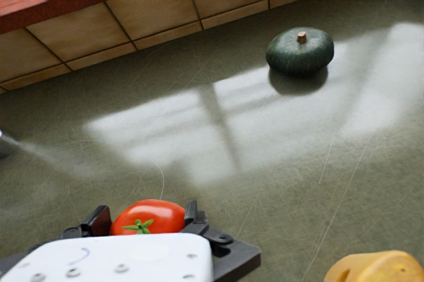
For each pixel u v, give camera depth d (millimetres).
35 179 335
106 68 418
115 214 294
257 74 361
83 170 330
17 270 146
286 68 322
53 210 310
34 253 164
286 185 279
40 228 301
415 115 294
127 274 134
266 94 342
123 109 369
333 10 398
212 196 286
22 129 382
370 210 254
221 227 269
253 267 172
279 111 326
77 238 192
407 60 332
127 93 383
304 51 306
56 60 406
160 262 144
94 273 136
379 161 275
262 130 316
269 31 398
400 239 238
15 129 385
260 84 351
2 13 314
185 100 359
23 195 327
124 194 305
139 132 345
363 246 240
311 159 289
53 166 341
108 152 337
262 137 312
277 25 402
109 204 302
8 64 391
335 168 279
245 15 425
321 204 264
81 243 171
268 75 357
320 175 278
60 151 351
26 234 300
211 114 340
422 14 365
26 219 310
